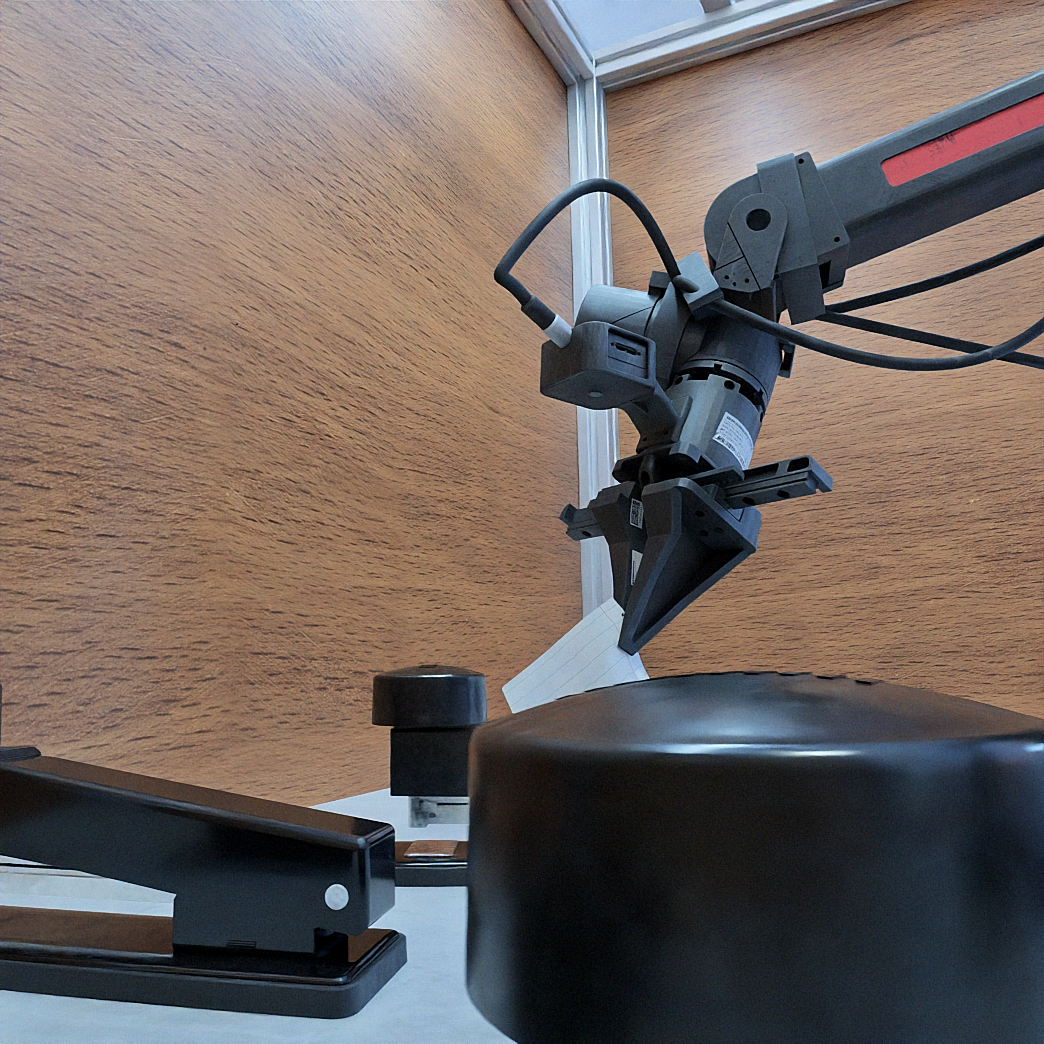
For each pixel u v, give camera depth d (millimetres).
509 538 864
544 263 1005
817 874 53
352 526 637
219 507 521
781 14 1003
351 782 610
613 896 58
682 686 73
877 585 912
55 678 415
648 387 427
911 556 901
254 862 249
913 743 56
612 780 59
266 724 540
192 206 521
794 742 57
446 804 385
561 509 987
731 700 66
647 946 56
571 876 60
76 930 270
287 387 585
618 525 447
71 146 447
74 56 452
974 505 880
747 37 1045
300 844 247
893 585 905
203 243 526
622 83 1119
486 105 902
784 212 464
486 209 881
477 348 837
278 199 593
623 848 58
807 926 53
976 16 941
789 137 1020
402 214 735
